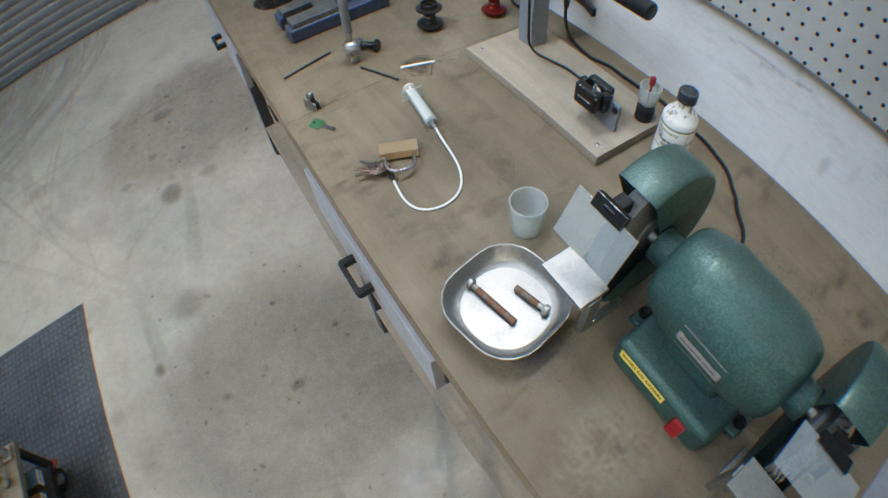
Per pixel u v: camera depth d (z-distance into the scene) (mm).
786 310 397
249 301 1678
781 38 576
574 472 518
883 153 524
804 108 620
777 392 383
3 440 1364
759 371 390
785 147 688
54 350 1583
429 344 621
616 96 828
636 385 556
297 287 1700
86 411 1447
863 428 302
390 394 1475
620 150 777
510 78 864
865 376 320
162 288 1725
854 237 628
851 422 332
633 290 640
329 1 1020
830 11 484
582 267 523
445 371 619
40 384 1501
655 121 790
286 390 1493
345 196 756
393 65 934
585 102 748
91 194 2042
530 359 598
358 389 1488
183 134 2206
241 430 1422
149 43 2781
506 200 734
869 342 373
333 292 1682
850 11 457
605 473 513
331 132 838
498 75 877
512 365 595
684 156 469
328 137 831
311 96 864
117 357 1569
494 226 710
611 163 765
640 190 450
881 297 595
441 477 1328
